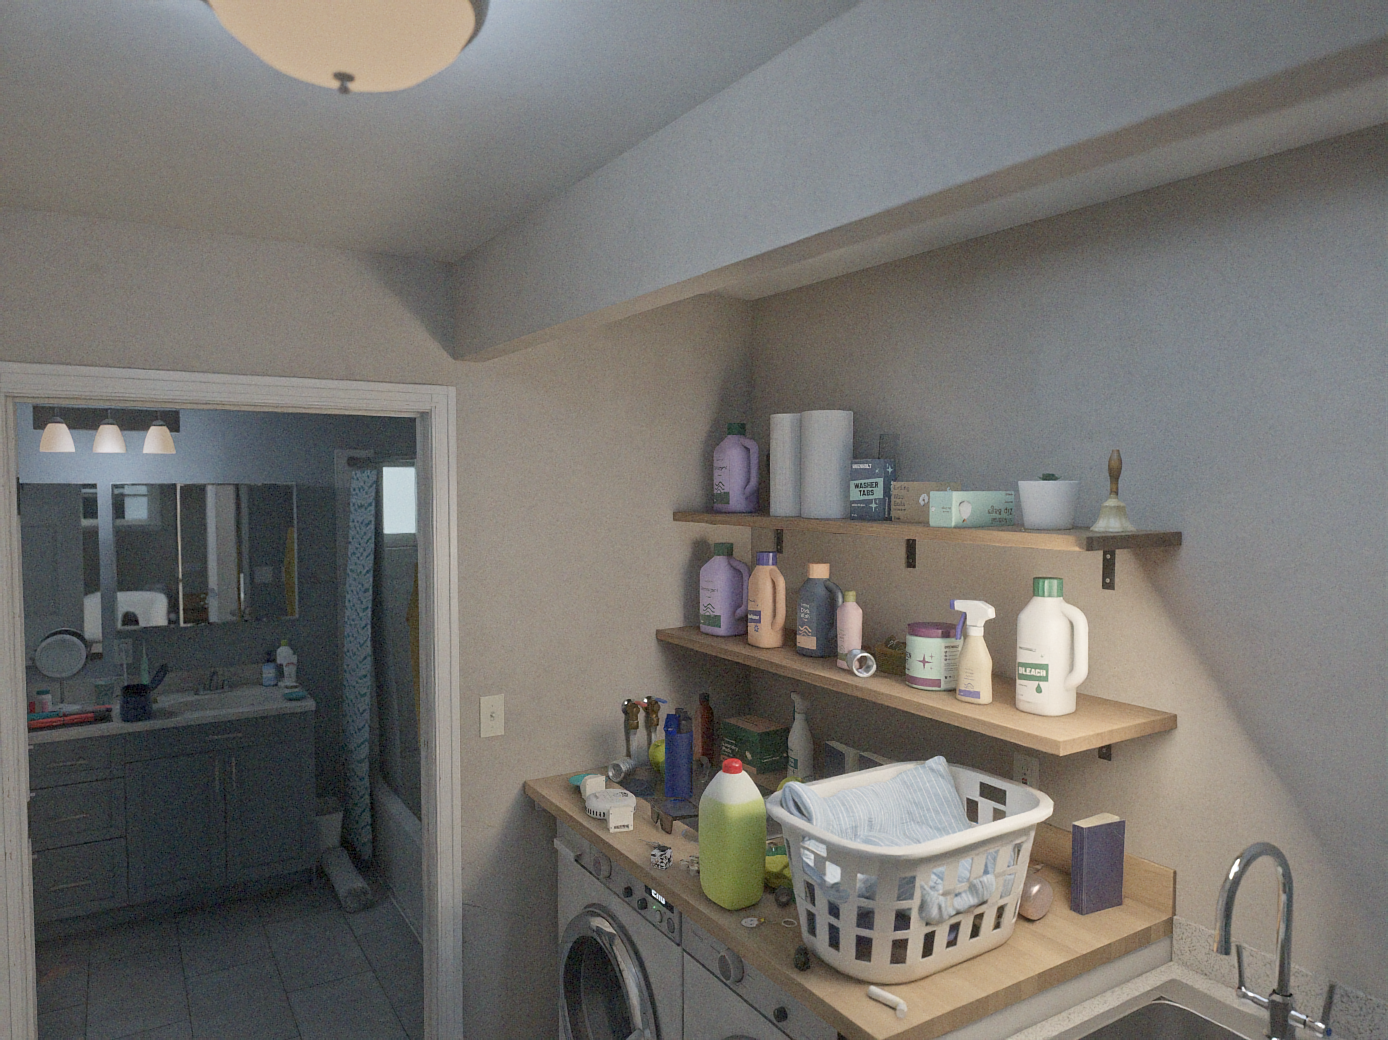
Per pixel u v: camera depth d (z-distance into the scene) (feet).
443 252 7.845
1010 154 3.136
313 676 15.487
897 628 8.187
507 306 7.116
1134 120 2.756
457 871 8.405
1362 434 5.107
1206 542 5.851
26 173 5.832
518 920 8.794
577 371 8.883
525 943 8.841
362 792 14.412
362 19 3.247
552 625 8.854
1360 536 5.127
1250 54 2.474
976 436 7.386
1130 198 6.228
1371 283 5.053
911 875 5.067
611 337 9.058
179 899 13.227
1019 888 5.646
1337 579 5.229
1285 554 5.458
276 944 12.279
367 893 13.301
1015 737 5.682
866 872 5.068
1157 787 6.168
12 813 6.666
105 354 6.879
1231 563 5.723
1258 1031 5.272
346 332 7.764
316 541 15.426
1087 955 5.591
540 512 8.742
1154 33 2.697
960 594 7.566
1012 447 7.094
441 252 7.845
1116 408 6.352
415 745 16.407
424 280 8.086
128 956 11.966
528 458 8.657
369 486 14.283
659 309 9.326
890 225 3.873
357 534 14.877
